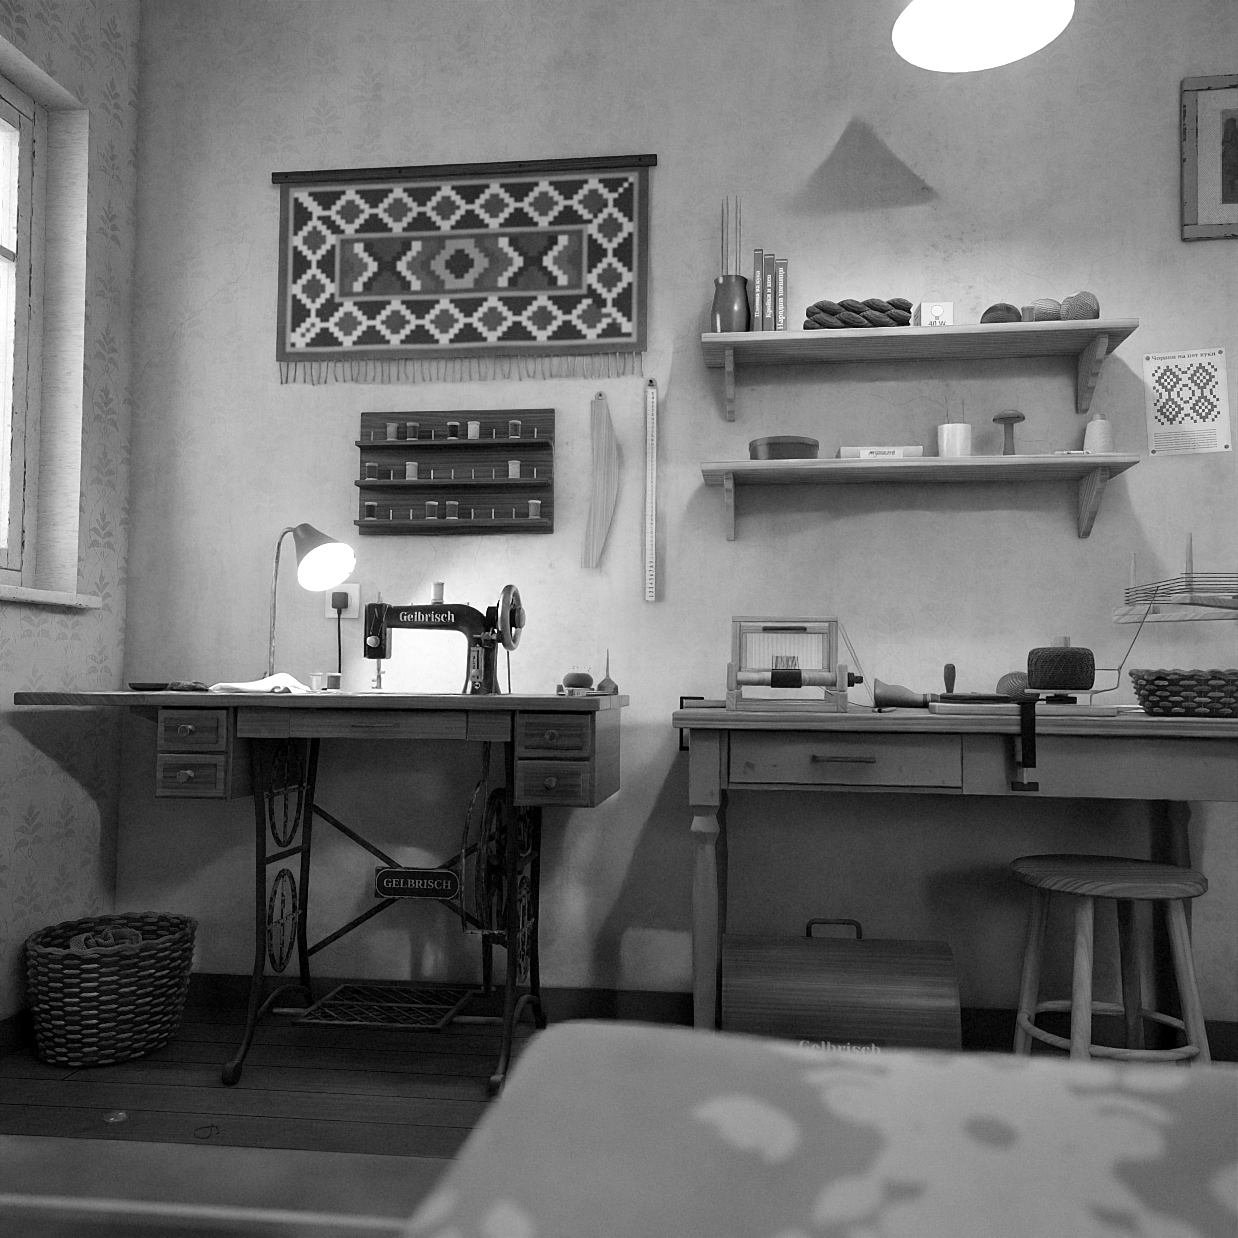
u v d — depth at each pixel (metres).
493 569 2.679
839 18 2.638
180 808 2.750
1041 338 2.395
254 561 2.758
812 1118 0.458
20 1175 0.663
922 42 2.076
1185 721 1.855
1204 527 2.475
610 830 2.610
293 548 2.747
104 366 2.708
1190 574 2.006
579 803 2.136
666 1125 0.458
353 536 2.728
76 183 2.650
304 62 2.807
